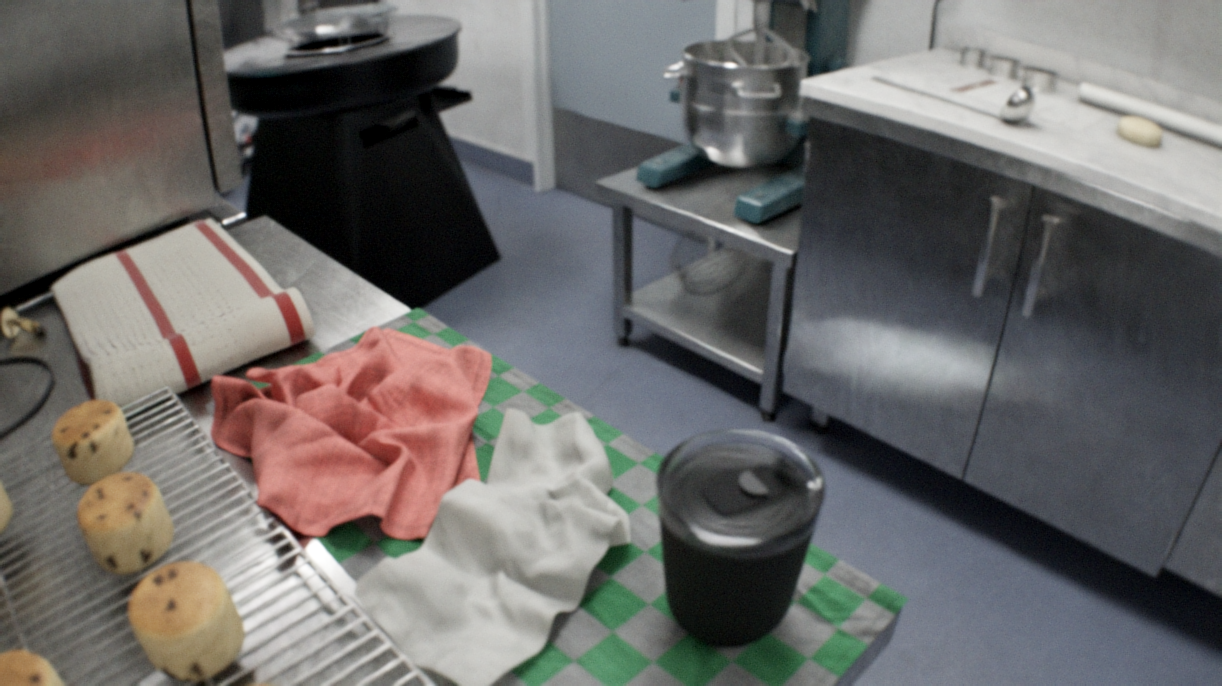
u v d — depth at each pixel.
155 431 0.631
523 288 2.754
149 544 0.470
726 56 2.015
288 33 2.384
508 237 3.094
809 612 0.488
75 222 0.847
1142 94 1.655
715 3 2.565
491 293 2.726
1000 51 1.881
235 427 0.615
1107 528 1.477
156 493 0.484
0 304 0.831
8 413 0.643
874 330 1.735
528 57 3.183
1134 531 1.431
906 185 1.544
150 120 0.875
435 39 2.263
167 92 0.878
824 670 0.450
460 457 0.590
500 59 3.319
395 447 0.570
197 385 0.690
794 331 1.896
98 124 0.825
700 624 0.446
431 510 0.552
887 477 1.955
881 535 1.789
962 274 1.530
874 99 1.485
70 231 0.846
